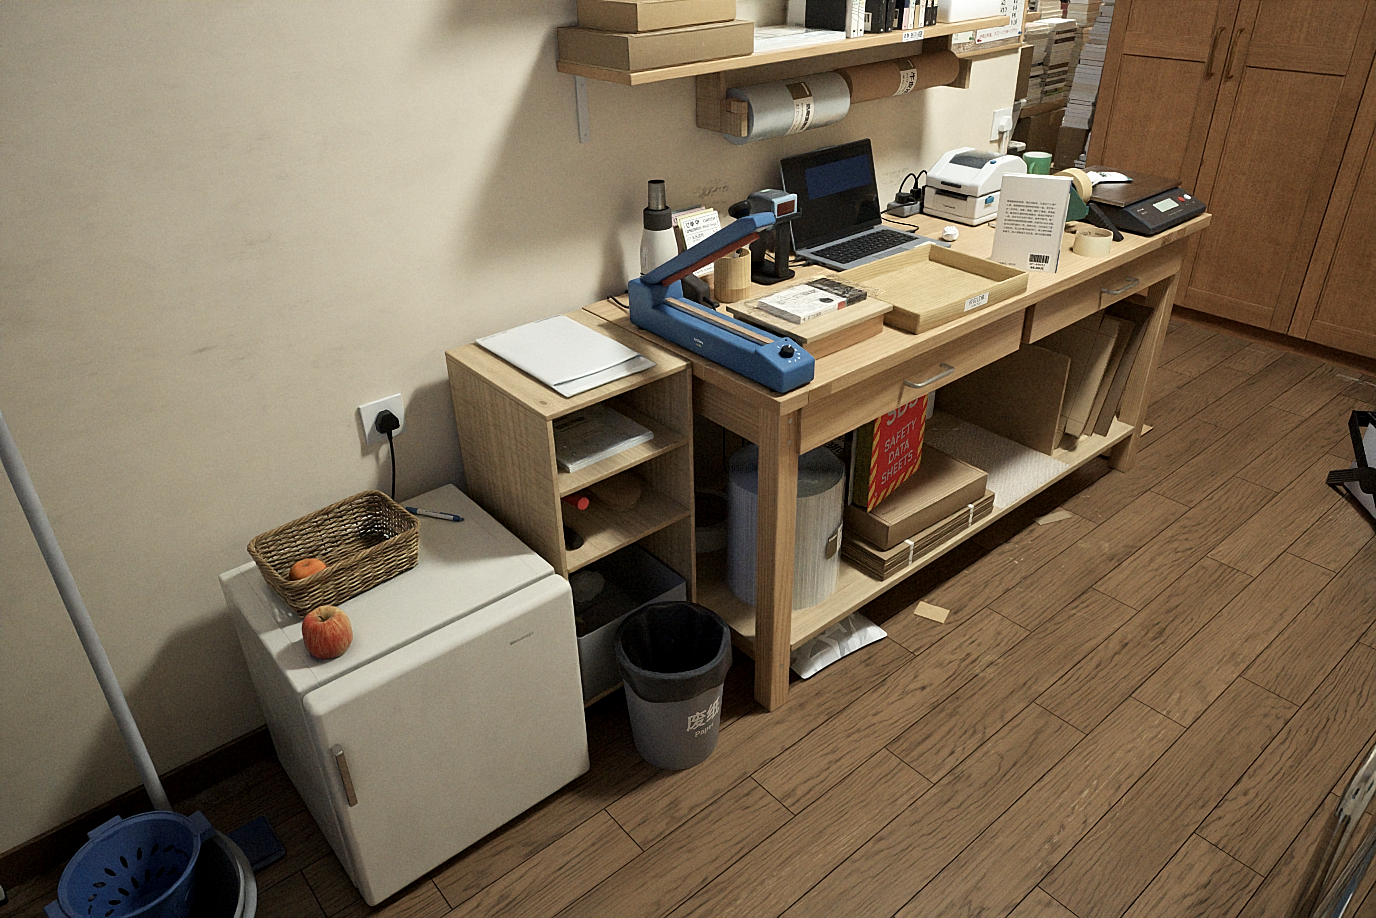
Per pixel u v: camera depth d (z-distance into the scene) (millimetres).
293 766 1800
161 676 1788
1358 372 3433
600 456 1799
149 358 1568
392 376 1865
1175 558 2514
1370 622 2280
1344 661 2168
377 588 1675
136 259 1502
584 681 1949
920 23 2142
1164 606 2348
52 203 1403
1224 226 3574
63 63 1350
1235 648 2213
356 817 1553
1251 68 3332
